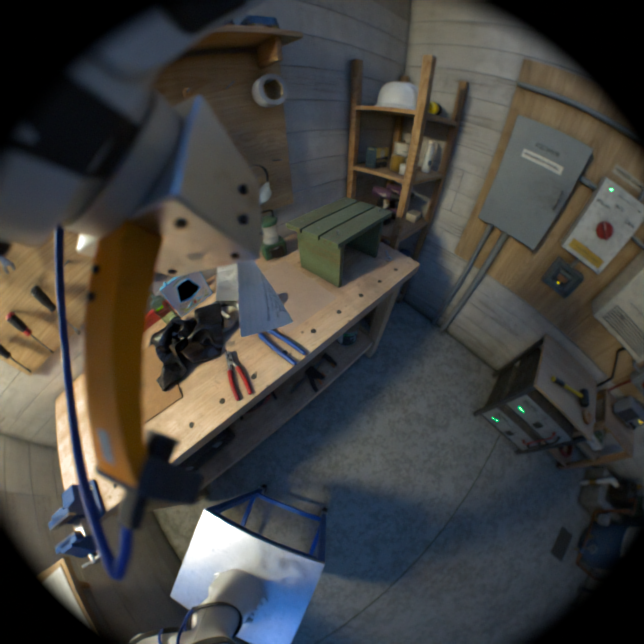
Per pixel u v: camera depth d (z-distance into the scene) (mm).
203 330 616
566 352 856
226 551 422
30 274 280
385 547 870
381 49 475
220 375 592
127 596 314
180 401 542
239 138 528
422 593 656
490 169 732
